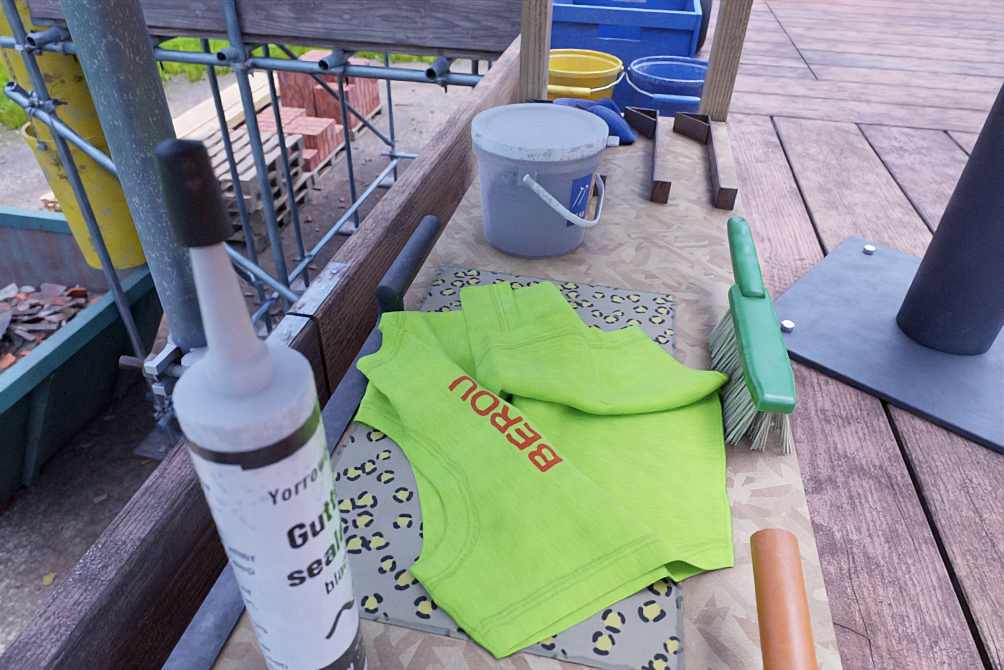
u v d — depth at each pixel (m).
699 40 2.371
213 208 0.199
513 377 0.528
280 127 4.854
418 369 0.555
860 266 1.184
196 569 0.549
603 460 0.503
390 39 2.481
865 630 0.636
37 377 3.124
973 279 0.913
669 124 1.148
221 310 0.218
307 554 0.276
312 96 8.422
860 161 1.633
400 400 0.528
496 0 2.331
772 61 2.423
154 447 4.144
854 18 3.124
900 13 3.257
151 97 0.478
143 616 0.488
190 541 0.535
